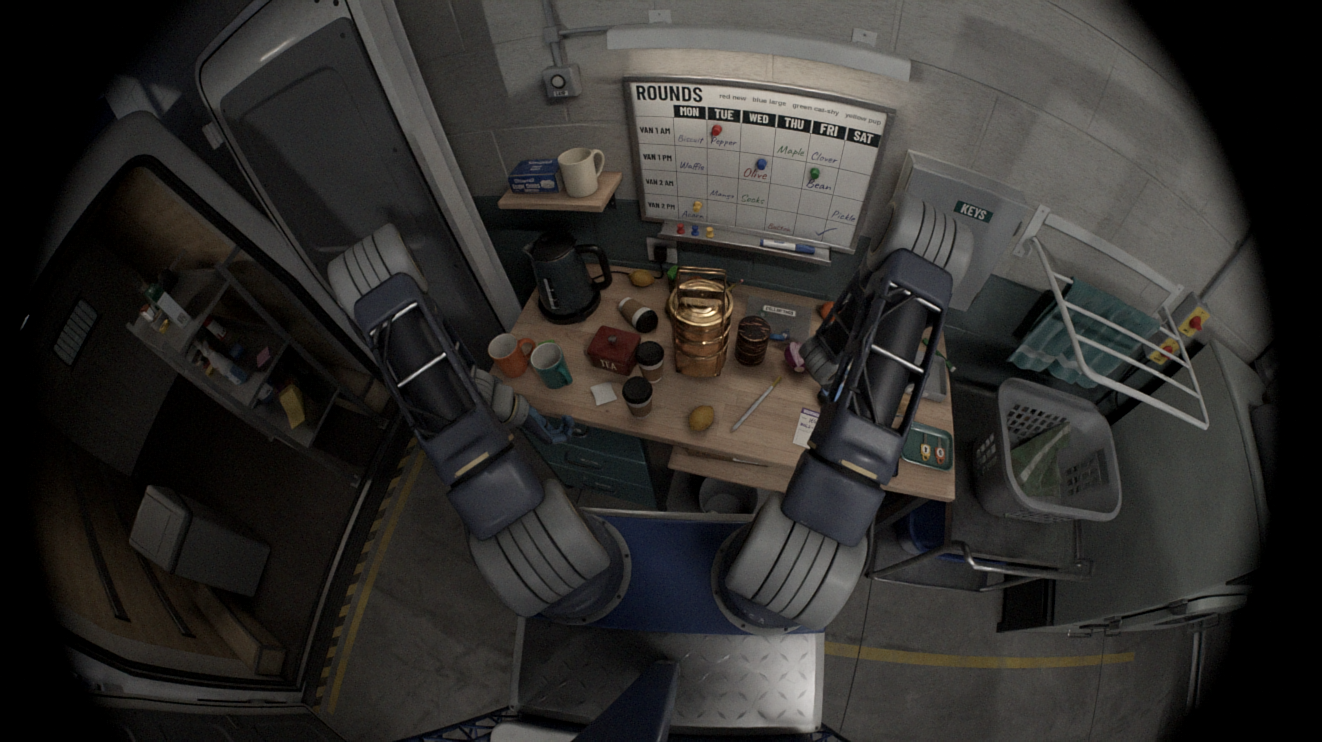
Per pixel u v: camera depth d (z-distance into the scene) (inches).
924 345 40.77
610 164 37.32
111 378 74.34
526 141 36.62
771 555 14.43
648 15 23.44
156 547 42.02
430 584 66.48
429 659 59.91
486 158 39.35
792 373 40.48
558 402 41.21
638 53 26.58
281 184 34.14
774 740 17.79
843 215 34.19
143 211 37.30
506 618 63.20
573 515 15.84
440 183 32.82
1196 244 15.37
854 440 14.06
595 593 18.75
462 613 63.83
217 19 18.62
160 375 98.78
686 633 20.49
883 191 31.01
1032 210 25.31
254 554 65.45
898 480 34.27
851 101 24.63
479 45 27.37
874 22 18.95
